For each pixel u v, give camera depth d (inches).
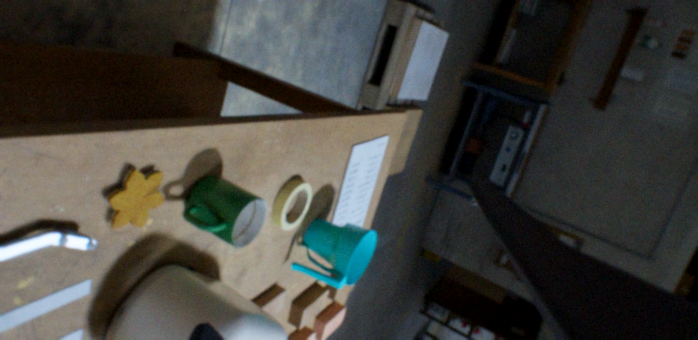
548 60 220.72
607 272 2.32
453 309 325.25
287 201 38.09
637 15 203.25
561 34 217.31
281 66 91.80
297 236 44.23
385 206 180.32
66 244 21.56
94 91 50.23
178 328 26.04
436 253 253.51
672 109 201.32
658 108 203.44
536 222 2.88
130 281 27.61
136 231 26.56
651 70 203.68
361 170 51.21
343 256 42.57
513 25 213.48
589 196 218.87
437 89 182.08
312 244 45.01
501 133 233.02
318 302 50.66
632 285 2.19
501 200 3.22
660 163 205.58
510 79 228.76
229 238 27.98
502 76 230.21
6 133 19.21
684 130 200.24
